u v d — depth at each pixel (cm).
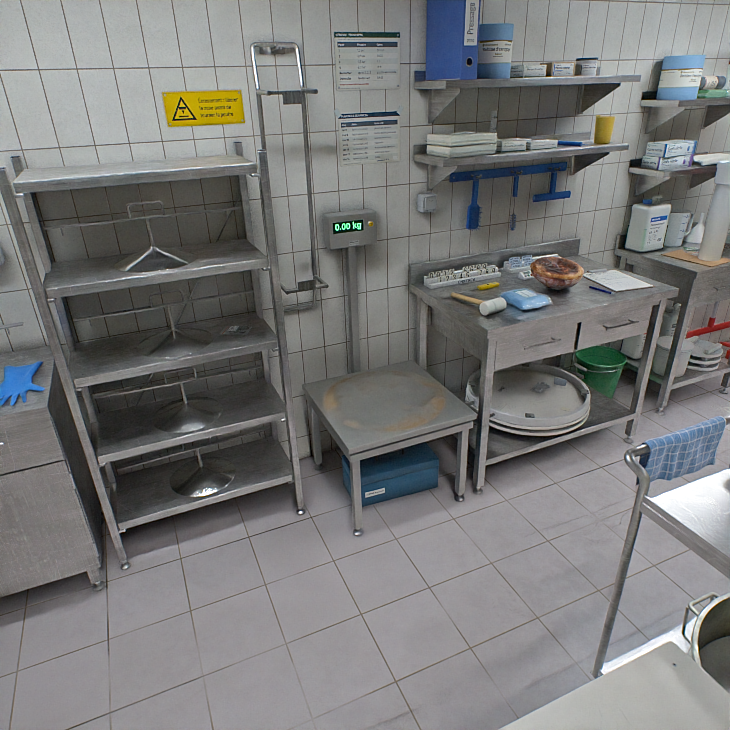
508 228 297.3
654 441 143.6
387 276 279.4
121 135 208.2
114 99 202.7
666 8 281.0
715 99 287.6
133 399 252.1
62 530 205.3
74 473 205.7
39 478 193.7
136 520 233.2
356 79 233.9
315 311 271.1
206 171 188.6
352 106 238.1
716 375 340.3
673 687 121.0
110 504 224.0
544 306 250.5
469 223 279.9
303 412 292.6
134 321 238.1
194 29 203.8
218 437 278.1
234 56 212.5
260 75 218.8
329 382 276.4
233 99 218.2
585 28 267.4
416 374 281.3
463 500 269.8
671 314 352.8
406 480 270.0
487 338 230.2
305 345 276.6
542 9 254.6
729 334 420.0
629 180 317.7
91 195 212.3
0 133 193.4
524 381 318.1
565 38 265.3
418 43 238.4
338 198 252.3
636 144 309.0
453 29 219.0
